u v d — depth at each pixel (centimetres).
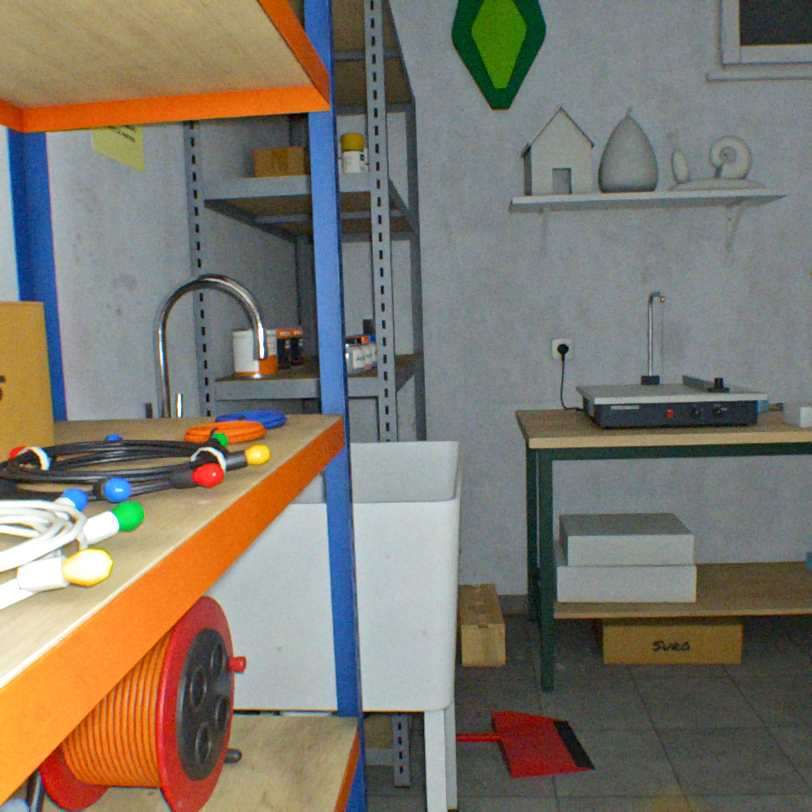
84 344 122.9
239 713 197.6
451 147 272.1
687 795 175.4
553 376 279.7
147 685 79.1
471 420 283.8
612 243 272.3
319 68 91.5
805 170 264.2
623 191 251.0
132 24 77.0
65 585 35.5
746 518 281.0
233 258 203.4
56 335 108.2
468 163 272.4
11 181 102.3
